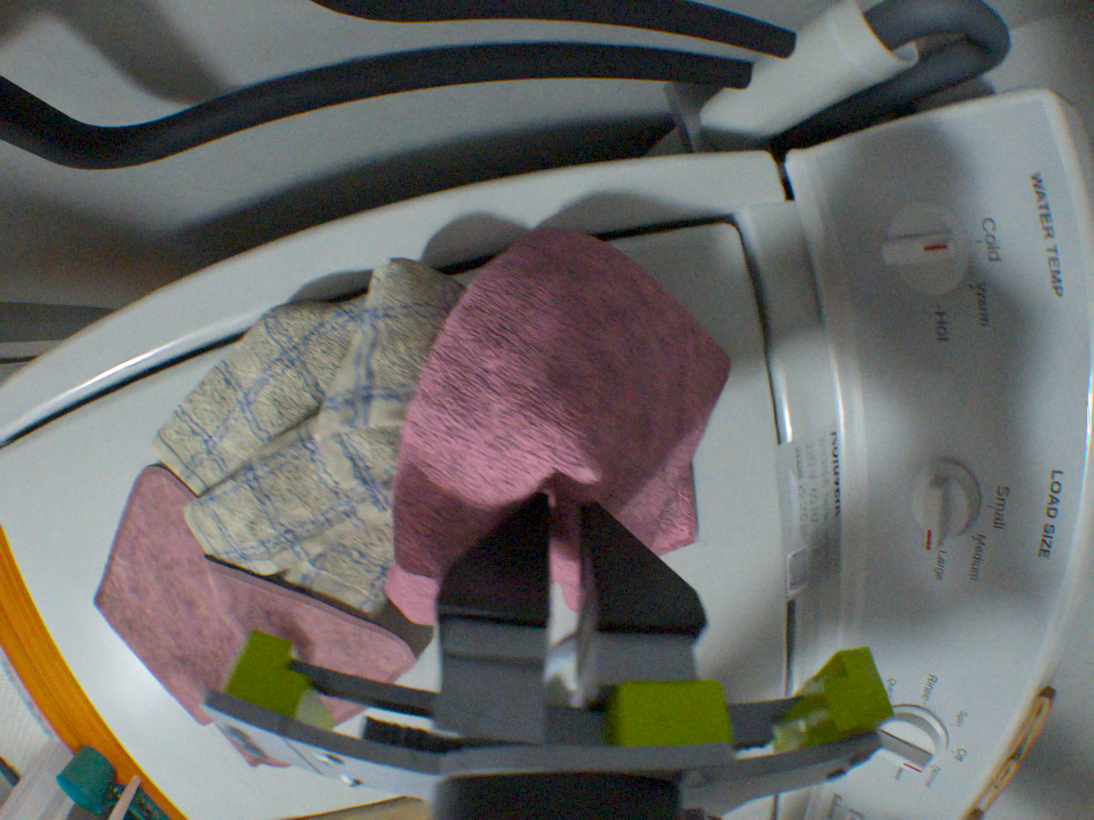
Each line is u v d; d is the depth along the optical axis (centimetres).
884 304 21.5
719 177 23.2
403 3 12.9
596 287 16.0
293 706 8.4
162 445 17.1
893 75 18.1
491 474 11.9
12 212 13.7
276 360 17.3
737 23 18.5
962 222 15.7
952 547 20.0
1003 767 15.7
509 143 40.9
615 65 22.2
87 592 18.0
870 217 20.5
